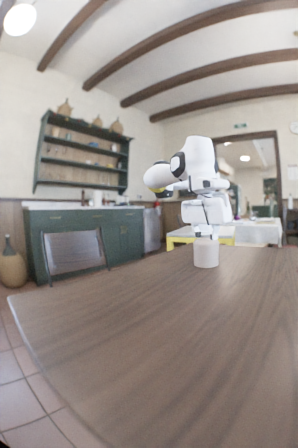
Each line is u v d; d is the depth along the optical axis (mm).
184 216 614
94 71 2157
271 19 1291
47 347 131
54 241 652
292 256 558
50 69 1758
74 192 2416
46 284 1525
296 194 3043
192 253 684
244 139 3642
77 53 1667
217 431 62
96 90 2631
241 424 66
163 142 4488
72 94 2220
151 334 211
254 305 286
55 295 270
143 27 1492
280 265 486
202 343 194
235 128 3573
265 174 6346
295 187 3053
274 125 3233
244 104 3479
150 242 3319
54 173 2096
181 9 1267
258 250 685
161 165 788
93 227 2213
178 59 2166
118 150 3203
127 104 3127
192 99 3351
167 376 133
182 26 1419
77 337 172
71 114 2269
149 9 1226
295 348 155
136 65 2213
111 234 2487
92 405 74
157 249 3726
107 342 178
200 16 1312
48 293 269
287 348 160
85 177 2584
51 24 1009
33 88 1602
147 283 397
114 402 86
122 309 272
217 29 1577
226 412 83
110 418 65
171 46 1885
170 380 127
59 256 653
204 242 521
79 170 2480
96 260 810
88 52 1715
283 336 186
